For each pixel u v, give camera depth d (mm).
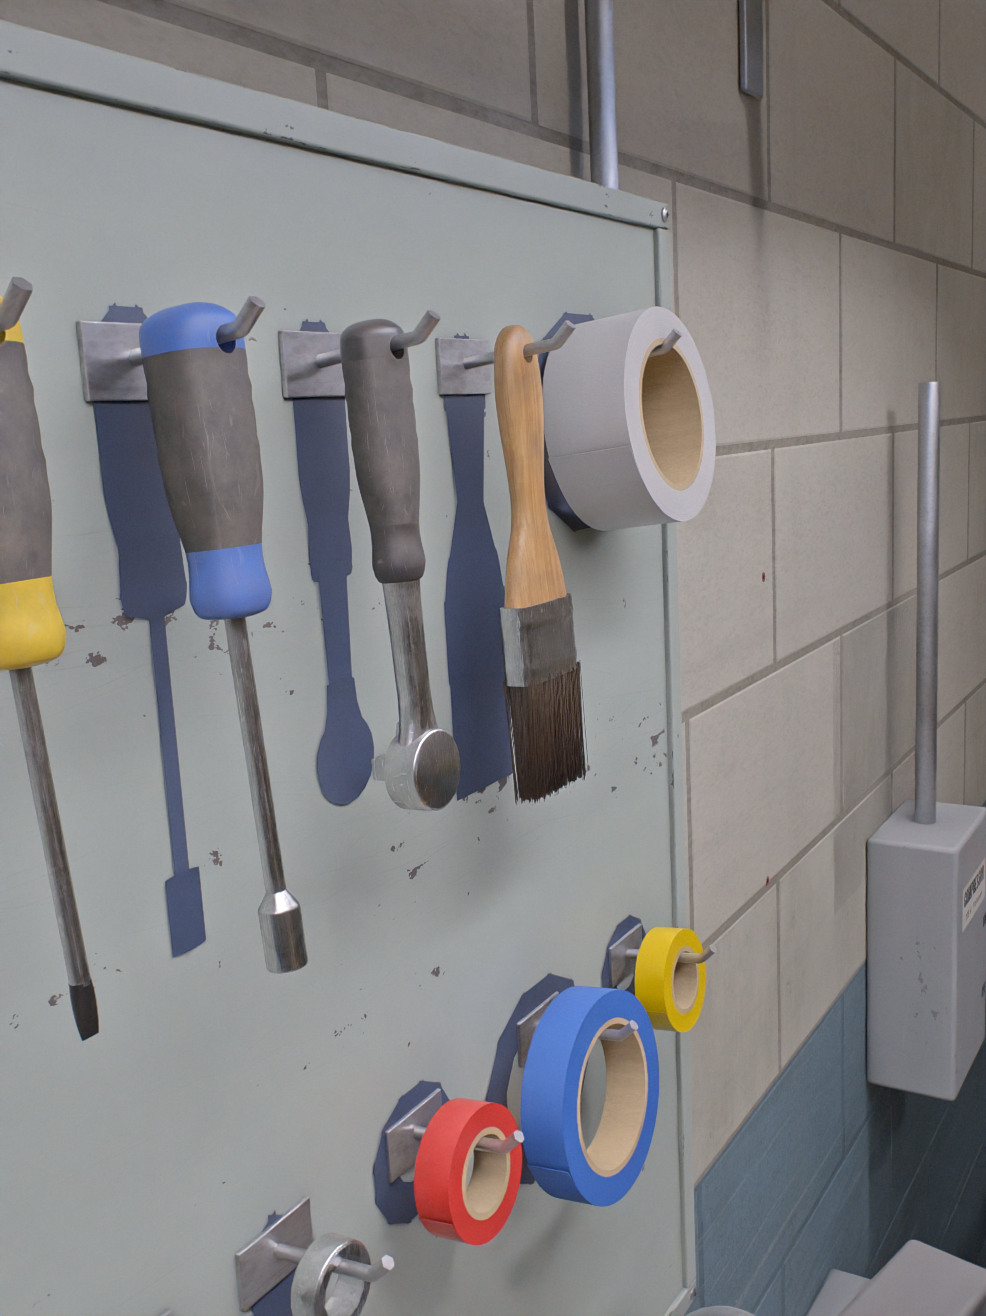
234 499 422
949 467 1704
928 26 1499
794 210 1147
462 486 622
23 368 354
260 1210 524
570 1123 656
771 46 1077
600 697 761
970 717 1901
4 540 346
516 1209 707
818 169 1194
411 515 515
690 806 1015
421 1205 579
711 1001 1073
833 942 1364
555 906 727
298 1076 541
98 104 426
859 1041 1472
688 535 982
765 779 1157
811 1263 1356
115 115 432
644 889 829
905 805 1555
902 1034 1465
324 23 594
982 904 1527
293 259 512
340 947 561
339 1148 567
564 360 671
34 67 399
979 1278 766
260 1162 523
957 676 1812
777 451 1140
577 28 796
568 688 633
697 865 1031
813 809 1281
